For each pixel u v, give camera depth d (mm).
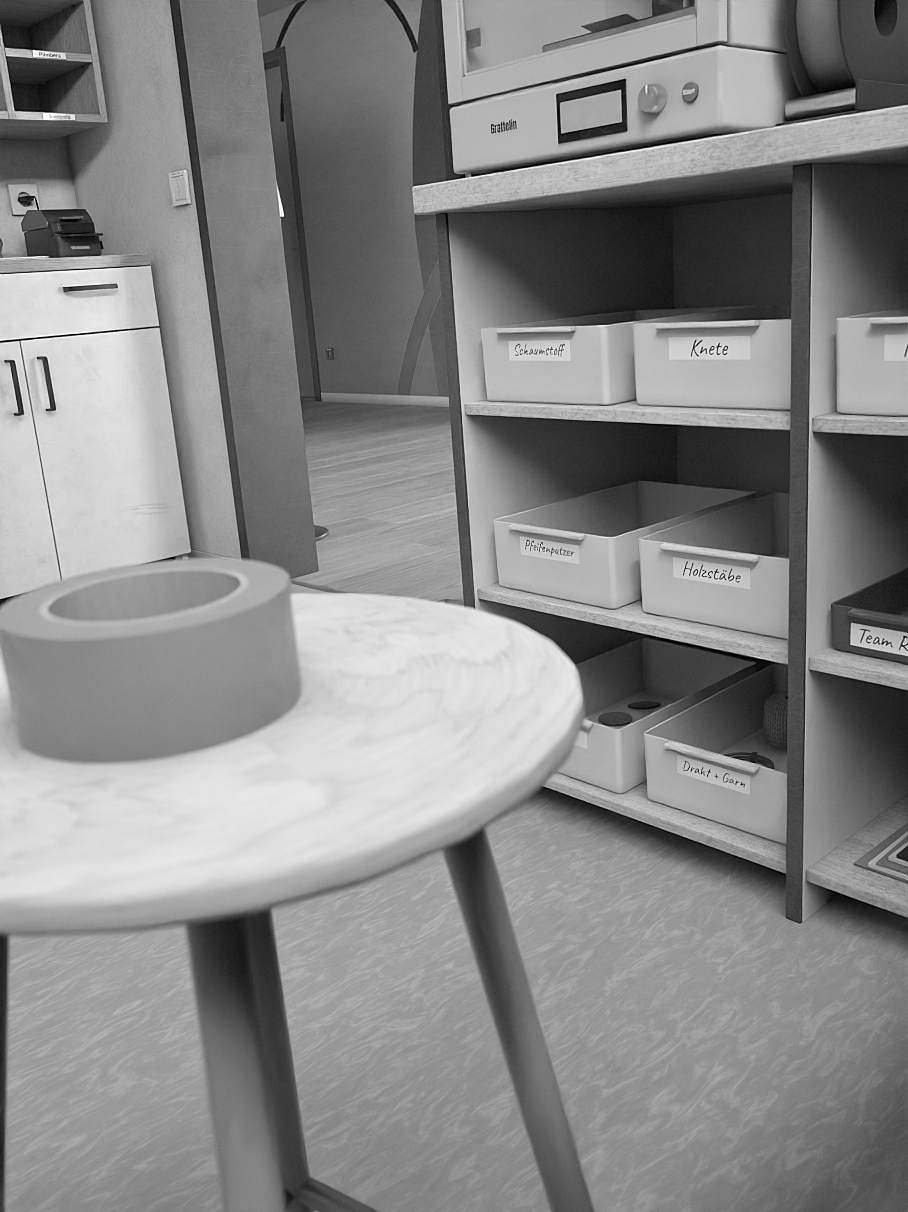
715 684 1689
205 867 336
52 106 3149
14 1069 1213
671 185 1307
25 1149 1096
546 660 487
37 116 2865
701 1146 1036
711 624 1407
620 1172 1013
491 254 1578
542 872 1527
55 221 3011
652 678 1923
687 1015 1216
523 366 1513
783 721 1654
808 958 1298
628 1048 1172
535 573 1592
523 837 1626
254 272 2942
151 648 403
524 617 1741
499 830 1651
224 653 416
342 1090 1143
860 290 1233
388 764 394
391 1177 1027
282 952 1389
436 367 7085
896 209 1260
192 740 416
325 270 7648
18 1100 1165
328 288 7671
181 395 3144
